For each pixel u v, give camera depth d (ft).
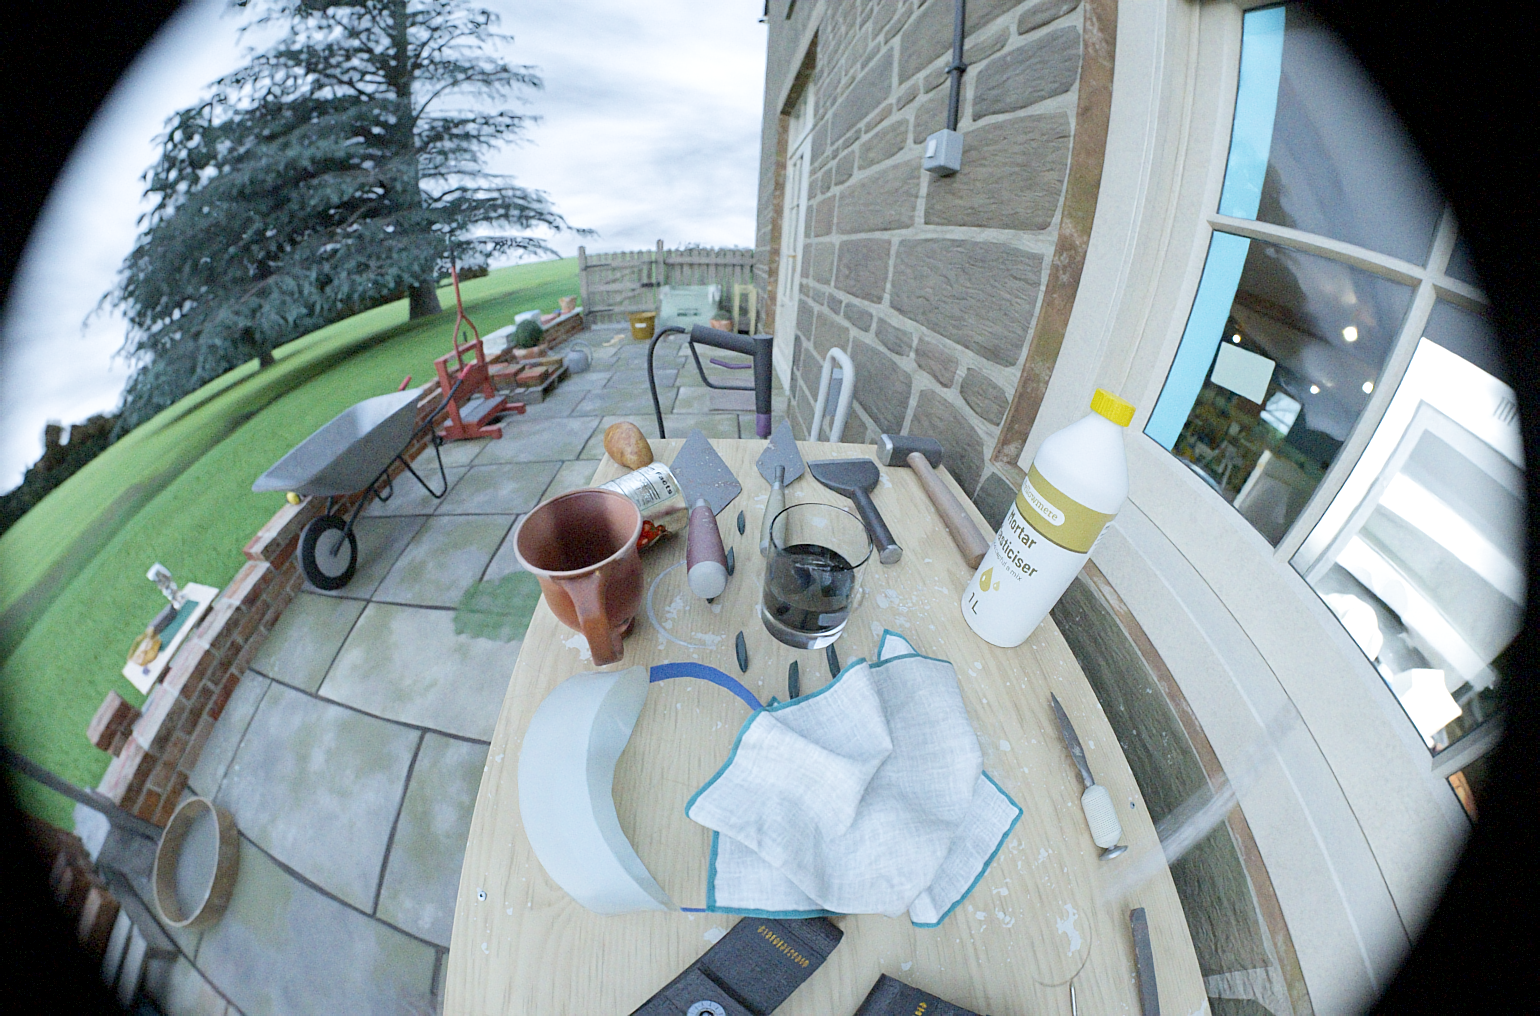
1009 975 0.373
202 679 1.654
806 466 1.831
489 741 2.790
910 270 2.345
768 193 10.232
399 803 2.111
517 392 8.404
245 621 2.508
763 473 1.701
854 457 1.936
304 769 1.937
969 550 1.317
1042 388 1.501
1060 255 1.071
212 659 1.866
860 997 0.398
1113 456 0.651
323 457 3.827
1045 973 0.351
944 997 0.370
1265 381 0.534
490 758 0.732
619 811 0.693
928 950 0.458
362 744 2.381
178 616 1.818
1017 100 0.846
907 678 0.909
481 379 7.390
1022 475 1.693
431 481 5.932
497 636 3.655
